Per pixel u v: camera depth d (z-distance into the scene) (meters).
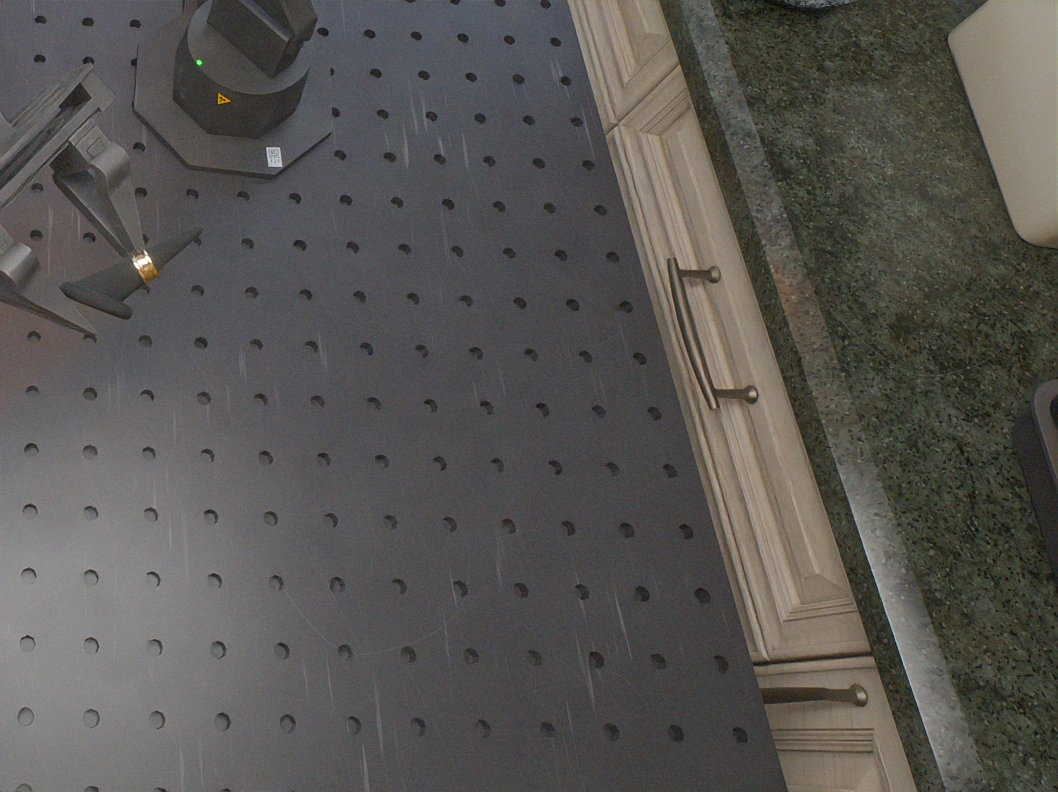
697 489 0.861
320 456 0.874
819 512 0.888
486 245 0.960
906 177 0.940
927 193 0.933
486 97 1.039
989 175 0.945
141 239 0.563
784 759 0.917
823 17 1.024
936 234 0.913
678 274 1.012
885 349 0.860
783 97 0.977
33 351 0.895
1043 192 0.890
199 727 0.764
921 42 1.014
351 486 0.851
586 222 0.976
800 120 0.965
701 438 1.026
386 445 0.868
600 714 0.778
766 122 0.963
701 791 0.757
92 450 0.869
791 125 0.962
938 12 1.033
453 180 0.992
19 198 0.965
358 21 1.078
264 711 0.770
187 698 0.773
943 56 1.007
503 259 0.954
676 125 1.100
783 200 0.924
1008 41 0.942
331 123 1.006
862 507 0.806
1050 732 0.728
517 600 0.814
